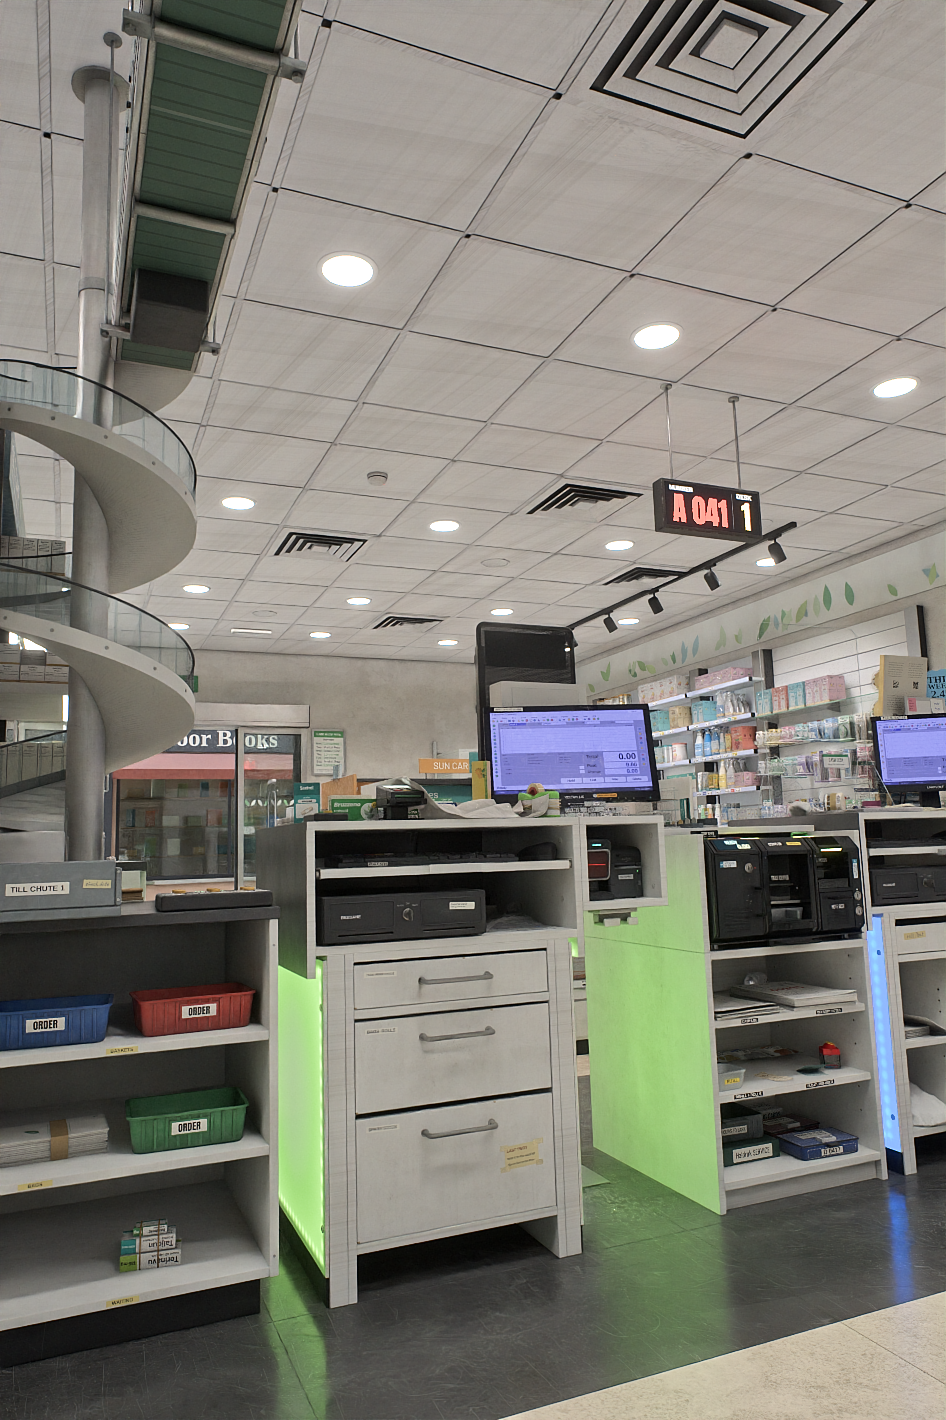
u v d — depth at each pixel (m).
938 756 3.264
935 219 3.096
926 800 3.303
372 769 9.714
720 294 3.481
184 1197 2.363
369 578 6.985
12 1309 1.799
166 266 1.993
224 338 3.676
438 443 4.692
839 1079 2.618
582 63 2.432
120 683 2.142
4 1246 2.095
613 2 2.258
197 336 2.125
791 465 5.105
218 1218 2.219
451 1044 2.154
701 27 2.314
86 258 2.362
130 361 2.379
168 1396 1.671
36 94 2.481
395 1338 1.846
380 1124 2.068
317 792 2.319
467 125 2.632
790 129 2.683
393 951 2.129
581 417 4.454
